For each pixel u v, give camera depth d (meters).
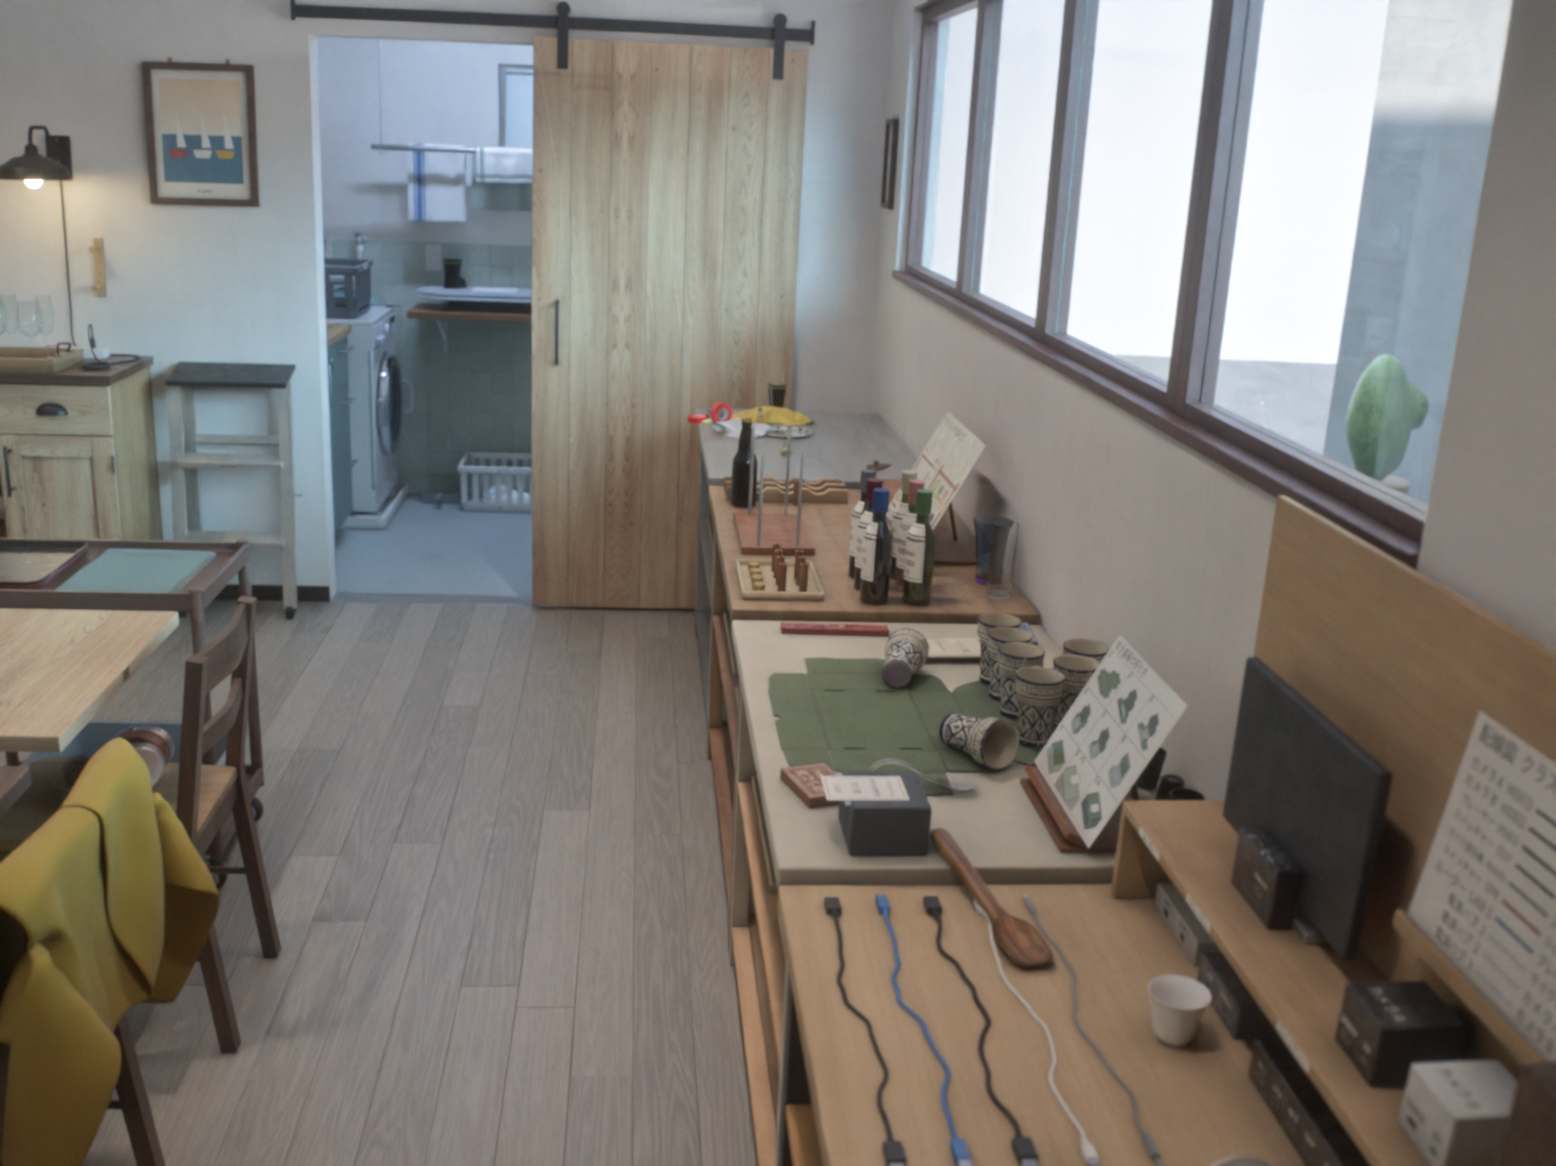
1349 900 1.472
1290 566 1.760
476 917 3.261
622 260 5.036
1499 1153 1.197
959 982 1.724
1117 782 1.998
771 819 2.075
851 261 5.157
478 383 6.847
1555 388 1.314
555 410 5.170
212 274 4.970
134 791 2.067
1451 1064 1.253
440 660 4.820
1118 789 1.987
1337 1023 1.391
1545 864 1.225
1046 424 2.990
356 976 3.008
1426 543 1.534
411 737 4.203
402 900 3.315
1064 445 2.862
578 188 4.950
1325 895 1.524
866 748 2.328
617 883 3.445
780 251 5.075
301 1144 2.496
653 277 5.062
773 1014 2.195
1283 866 1.584
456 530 6.375
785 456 4.270
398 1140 2.522
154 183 4.845
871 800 1.977
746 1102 2.676
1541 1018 1.198
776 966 2.324
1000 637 2.574
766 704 2.496
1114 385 2.591
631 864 3.538
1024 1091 1.526
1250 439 2.059
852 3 4.898
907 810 1.962
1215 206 2.222
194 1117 2.546
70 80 4.742
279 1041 2.776
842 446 4.451
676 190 4.982
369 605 5.334
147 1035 2.767
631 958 3.133
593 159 4.926
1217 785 2.078
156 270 4.949
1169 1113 1.499
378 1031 2.828
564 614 5.340
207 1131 2.512
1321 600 1.677
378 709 4.391
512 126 6.569
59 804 2.708
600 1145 2.539
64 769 2.733
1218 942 1.585
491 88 6.463
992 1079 1.544
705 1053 2.815
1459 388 1.474
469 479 6.934
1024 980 1.734
